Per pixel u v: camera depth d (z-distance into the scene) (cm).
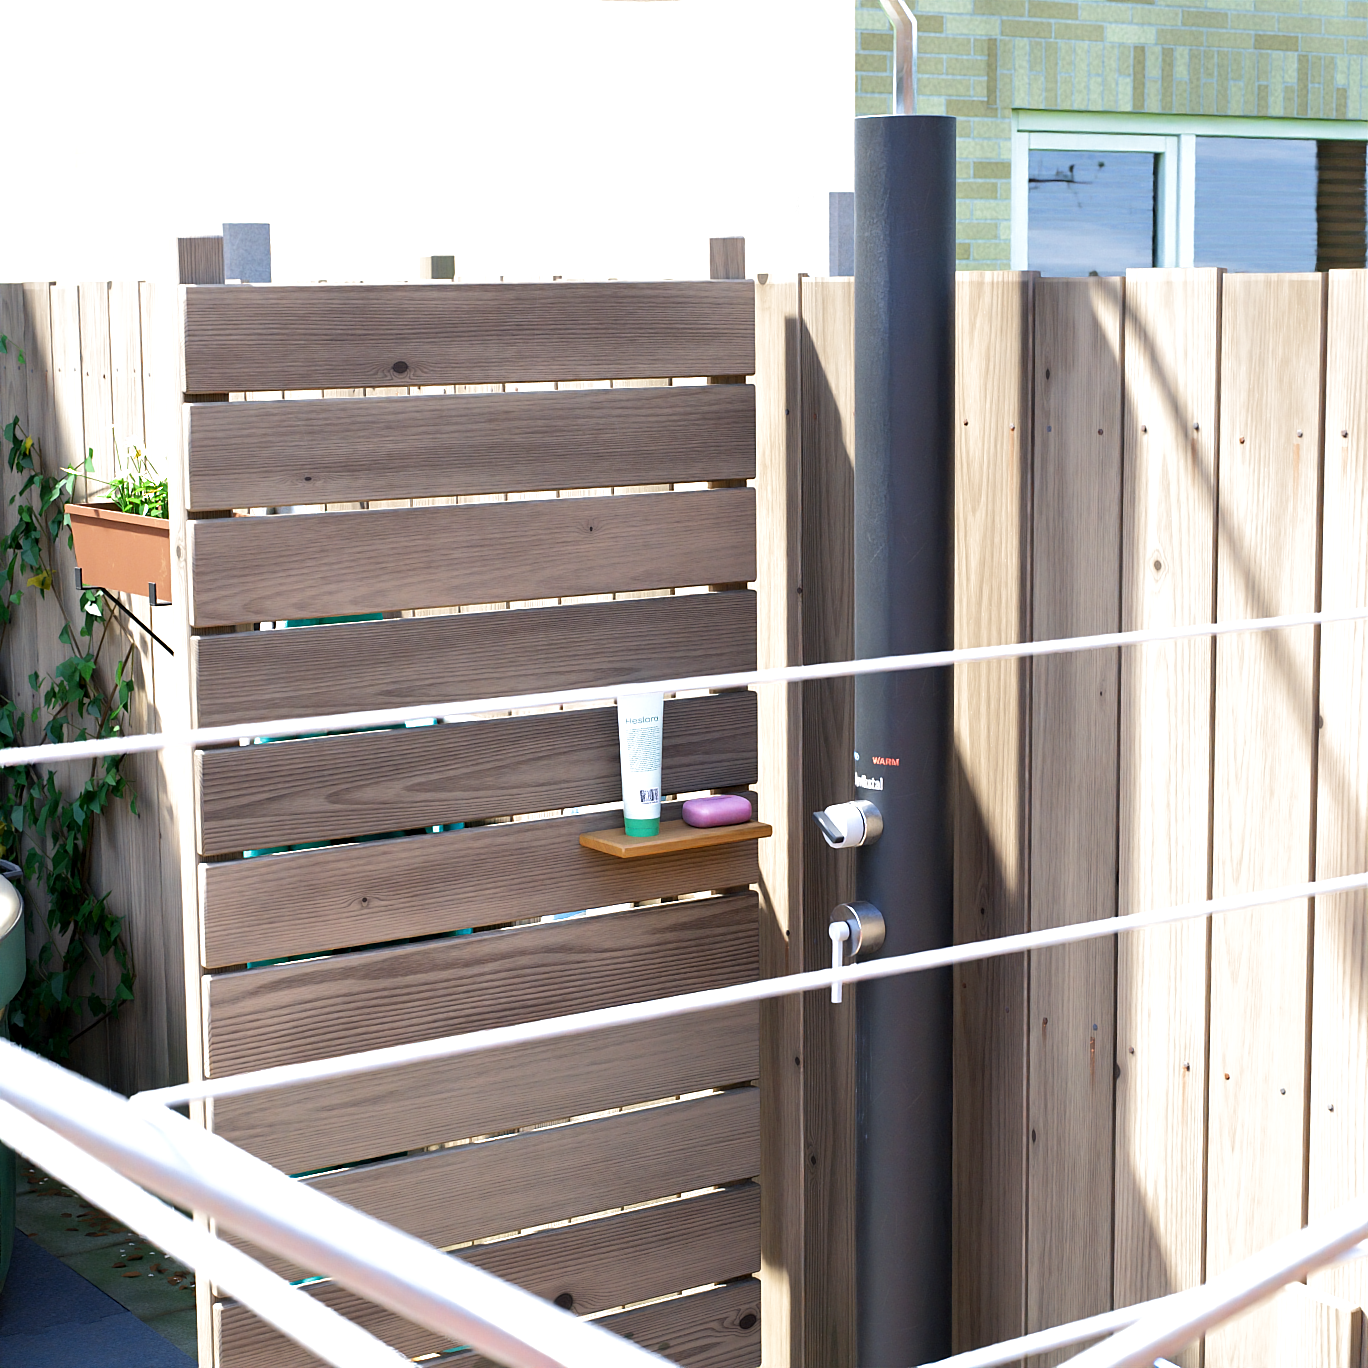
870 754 315.4
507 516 330.6
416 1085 332.2
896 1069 318.8
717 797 346.9
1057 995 317.9
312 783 320.0
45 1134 107.8
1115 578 304.1
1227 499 289.1
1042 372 311.0
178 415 308.6
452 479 325.9
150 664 521.9
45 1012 571.5
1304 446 279.7
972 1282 335.1
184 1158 106.9
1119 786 307.5
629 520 340.3
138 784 531.4
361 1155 329.0
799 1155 362.6
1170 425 295.2
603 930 344.7
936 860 316.3
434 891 330.6
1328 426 276.9
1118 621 304.7
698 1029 354.5
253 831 316.5
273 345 311.4
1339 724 279.1
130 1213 62.0
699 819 342.6
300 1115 323.9
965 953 130.5
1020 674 318.4
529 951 339.0
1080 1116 316.4
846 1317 356.9
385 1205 331.6
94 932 545.1
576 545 336.4
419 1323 336.0
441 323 322.9
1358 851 278.5
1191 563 294.4
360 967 326.2
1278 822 287.1
